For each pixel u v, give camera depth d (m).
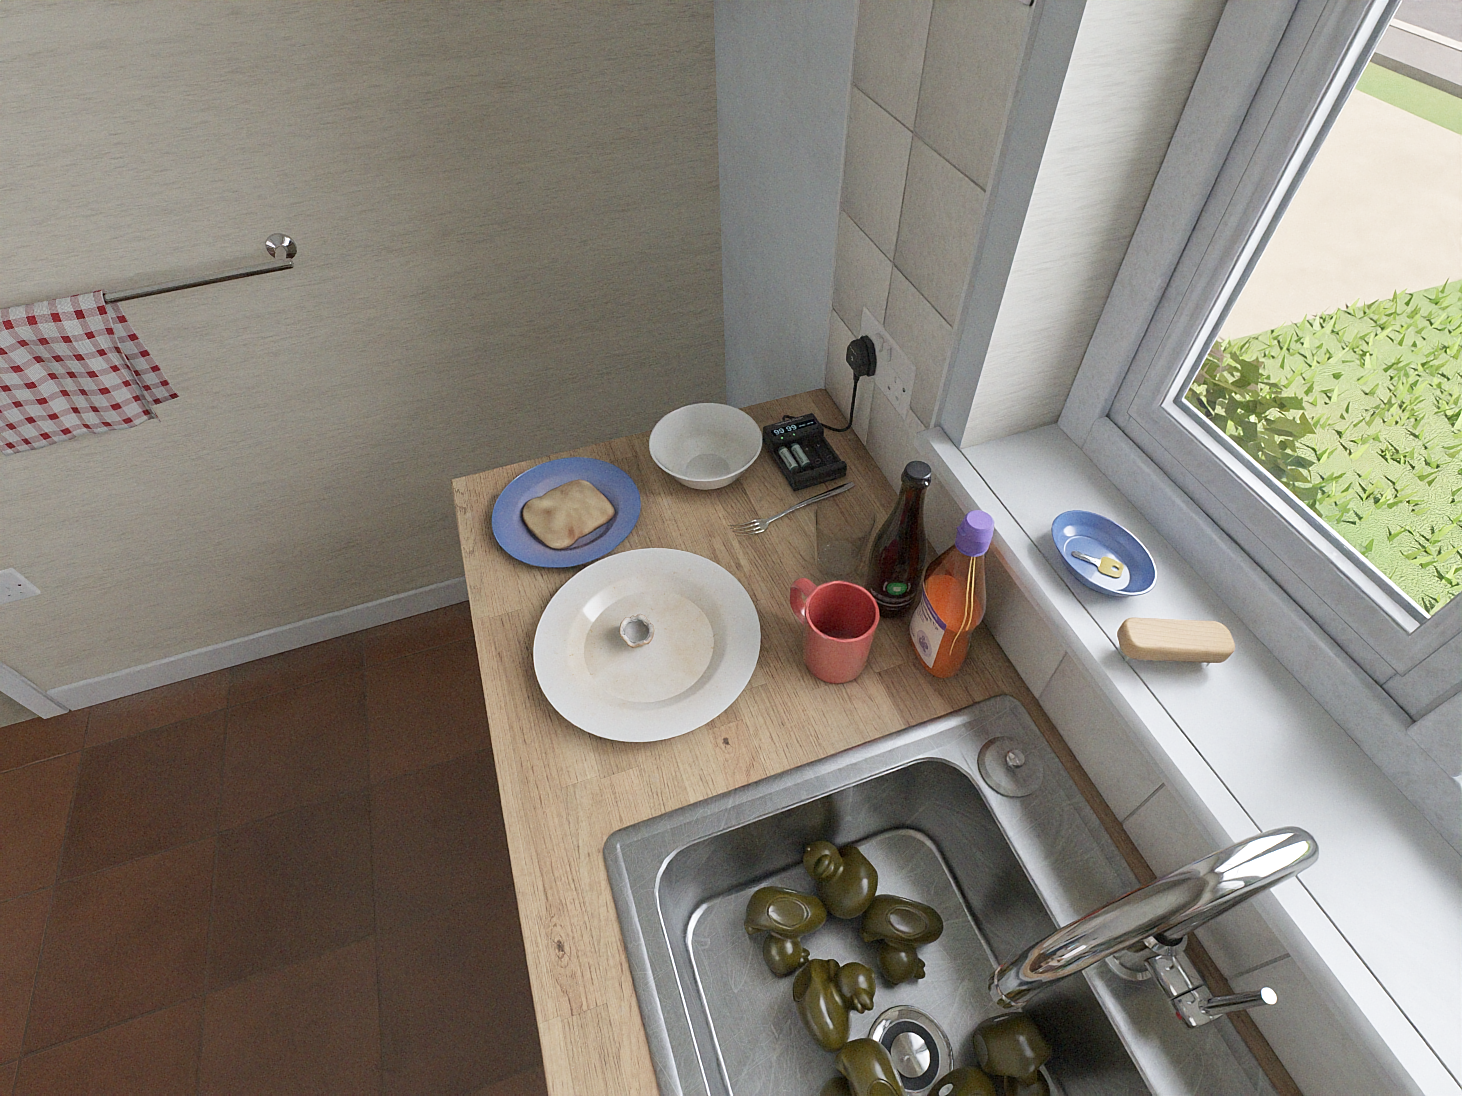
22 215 1.135
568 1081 0.643
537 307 1.535
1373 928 0.551
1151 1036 0.653
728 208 1.462
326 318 1.407
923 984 0.832
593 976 0.694
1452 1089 0.488
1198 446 0.754
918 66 0.748
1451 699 0.558
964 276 0.771
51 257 1.188
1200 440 0.755
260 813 1.716
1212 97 0.609
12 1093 1.385
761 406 1.201
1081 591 0.750
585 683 0.873
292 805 1.727
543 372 1.652
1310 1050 0.602
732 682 0.862
